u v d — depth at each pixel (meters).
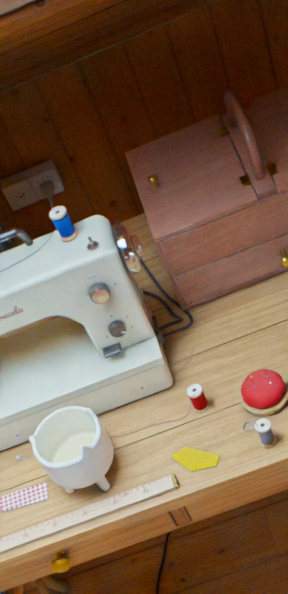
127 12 1.521
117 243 1.289
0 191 2.376
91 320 1.358
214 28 2.152
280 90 1.506
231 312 1.511
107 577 2.201
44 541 1.376
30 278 1.279
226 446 1.371
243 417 1.390
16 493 1.438
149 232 1.674
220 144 1.477
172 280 1.478
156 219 1.425
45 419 1.357
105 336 1.391
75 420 1.380
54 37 1.434
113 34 1.830
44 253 1.299
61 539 1.369
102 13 1.379
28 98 2.188
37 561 1.463
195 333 1.510
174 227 1.403
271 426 1.366
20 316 1.320
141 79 2.213
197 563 2.149
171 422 1.425
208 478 1.350
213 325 1.507
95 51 2.081
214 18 2.133
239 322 1.494
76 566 2.244
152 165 1.499
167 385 1.449
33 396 1.428
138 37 2.128
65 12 1.197
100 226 1.297
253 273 1.505
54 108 2.224
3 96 2.170
